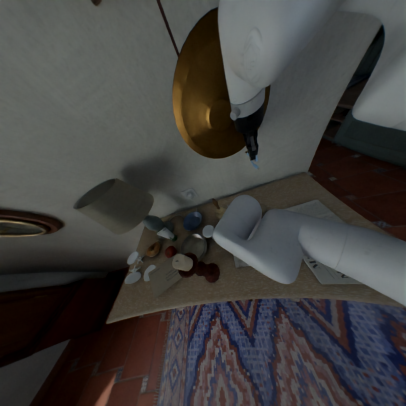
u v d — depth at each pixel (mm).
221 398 989
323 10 152
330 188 1521
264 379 955
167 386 1121
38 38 335
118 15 309
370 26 365
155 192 710
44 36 333
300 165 651
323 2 146
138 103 400
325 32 353
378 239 181
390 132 1408
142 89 378
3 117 438
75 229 939
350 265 187
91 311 1562
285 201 605
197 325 1220
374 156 1570
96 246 1209
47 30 327
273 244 221
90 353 1507
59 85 379
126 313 586
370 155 1596
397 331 916
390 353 889
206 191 742
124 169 576
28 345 1298
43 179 598
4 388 1364
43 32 330
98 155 520
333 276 399
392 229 1165
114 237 1107
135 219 520
